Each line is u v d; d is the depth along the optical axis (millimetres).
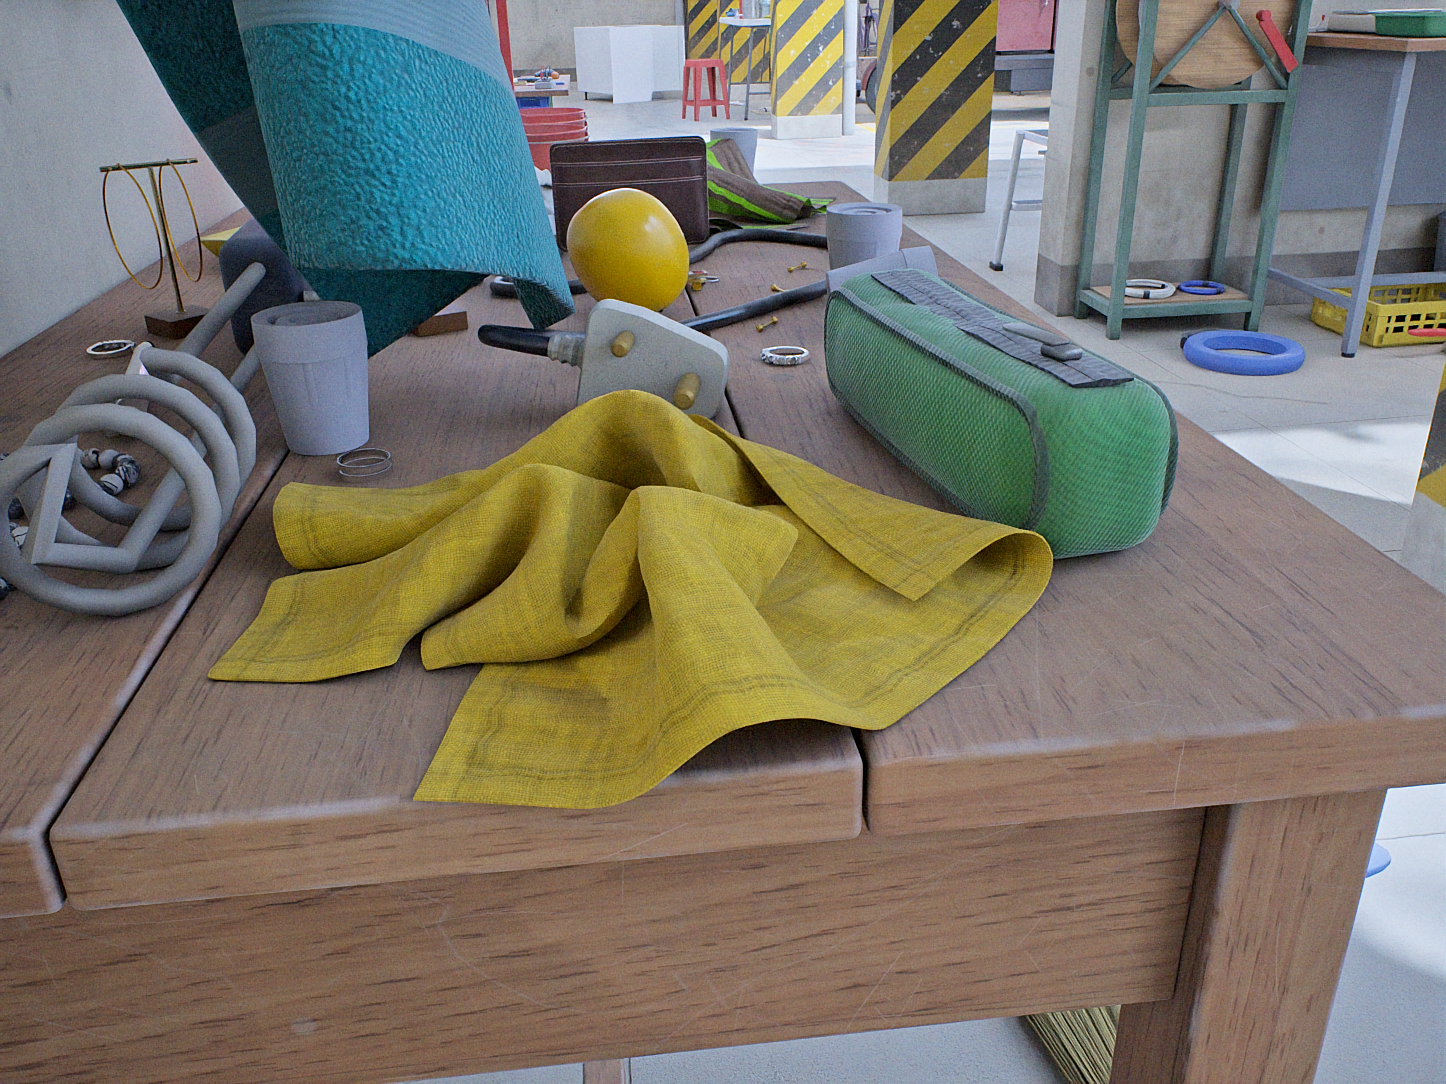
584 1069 924
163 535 401
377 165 384
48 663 324
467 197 412
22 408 534
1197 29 3071
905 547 355
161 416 519
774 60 8054
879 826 283
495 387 547
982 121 5154
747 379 547
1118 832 342
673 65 11434
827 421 491
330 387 457
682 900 335
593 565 324
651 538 295
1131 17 3210
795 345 598
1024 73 8908
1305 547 371
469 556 328
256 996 332
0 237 649
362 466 440
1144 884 352
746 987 351
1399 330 3329
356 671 309
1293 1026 367
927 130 5144
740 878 334
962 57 5036
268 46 380
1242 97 3116
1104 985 367
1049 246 3617
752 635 276
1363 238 3032
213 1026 335
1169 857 349
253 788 270
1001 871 344
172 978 326
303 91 380
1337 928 351
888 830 283
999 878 345
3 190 656
